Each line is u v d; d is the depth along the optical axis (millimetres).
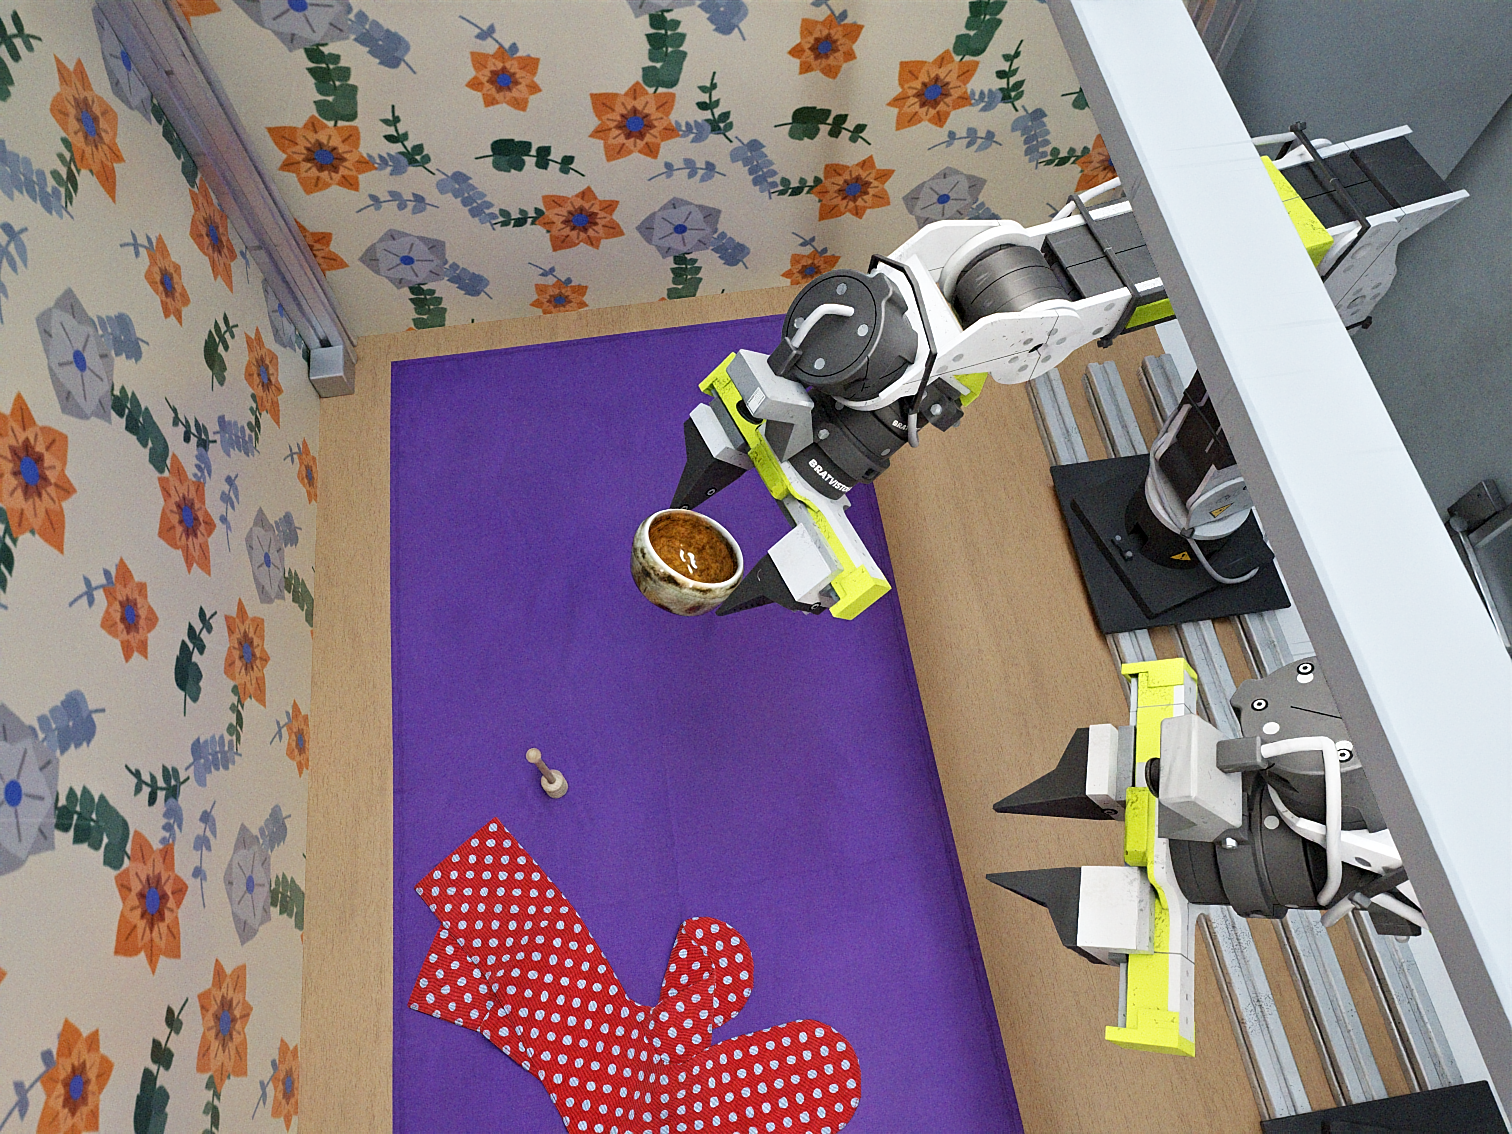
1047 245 579
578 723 978
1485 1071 858
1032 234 572
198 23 826
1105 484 1036
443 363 1157
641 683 996
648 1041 846
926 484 1094
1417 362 1886
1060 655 1012
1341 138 1553
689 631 1019
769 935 897
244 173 910
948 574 1049
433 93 914
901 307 530
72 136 702
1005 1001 877
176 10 804
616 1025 859
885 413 588
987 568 1052
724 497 1085
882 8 908
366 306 1133
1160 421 1116
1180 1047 448
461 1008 867
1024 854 929
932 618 1028
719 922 899
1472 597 246
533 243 1089
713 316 1188
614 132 980
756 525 1071
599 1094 837
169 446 778
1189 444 867
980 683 999
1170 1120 839
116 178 755
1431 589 247
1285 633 1026
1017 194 1135
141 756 681
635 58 914
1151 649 982
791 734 975
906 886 916
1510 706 234
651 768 960
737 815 942
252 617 883
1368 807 392
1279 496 261
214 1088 714
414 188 1002
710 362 1159
